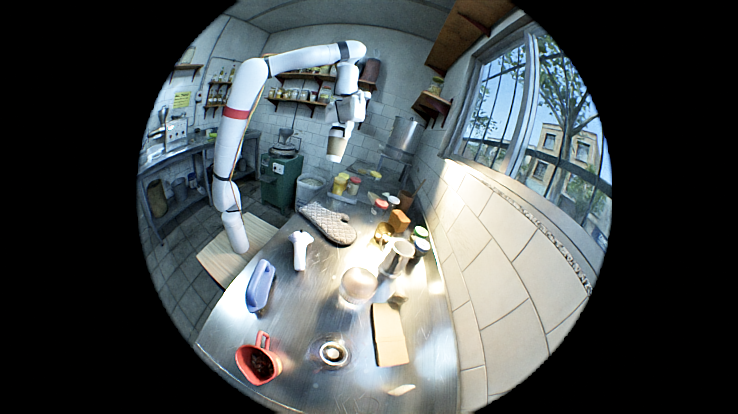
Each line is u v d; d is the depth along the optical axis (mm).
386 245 637
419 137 1174
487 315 190
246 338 130
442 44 687
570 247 79
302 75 1231
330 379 130
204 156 872
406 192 972
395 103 1488
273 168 1408
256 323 183
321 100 1334
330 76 1199
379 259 550
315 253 473
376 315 324
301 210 613
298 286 339
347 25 1009
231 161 277
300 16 702
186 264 432
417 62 1218
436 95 882
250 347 95
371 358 210
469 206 450
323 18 839
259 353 111
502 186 354
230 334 108
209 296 437
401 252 524
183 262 412
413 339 278
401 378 158
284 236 478
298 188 1642
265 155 1393
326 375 138
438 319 322
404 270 532
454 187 596
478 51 477
